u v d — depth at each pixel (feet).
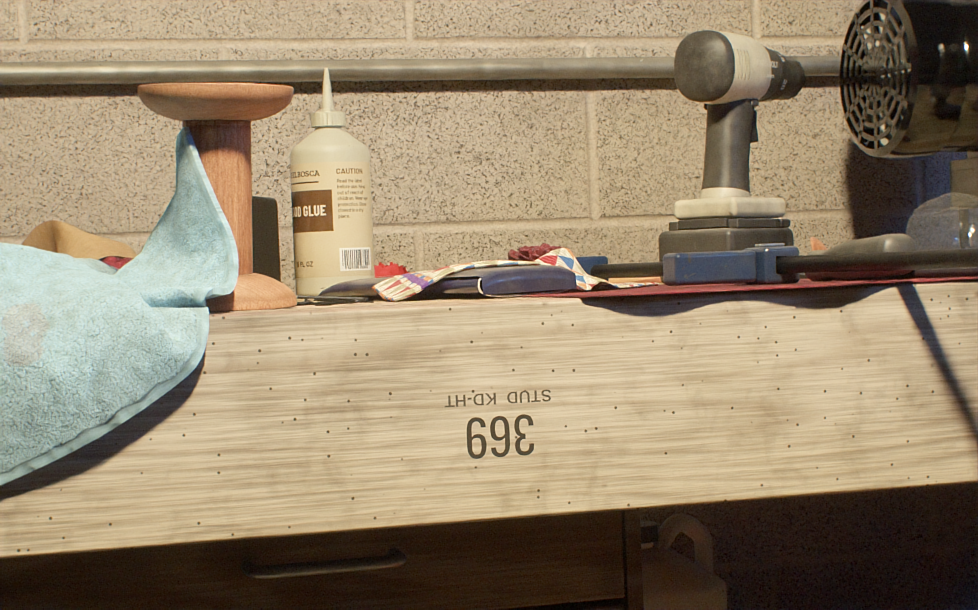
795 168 6.749
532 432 3.695
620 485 3.749
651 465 3.766
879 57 5.903
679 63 5.074
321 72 6.161
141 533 3.489
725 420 3.808
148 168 6.115
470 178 6.416
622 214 6.571
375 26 6.313
